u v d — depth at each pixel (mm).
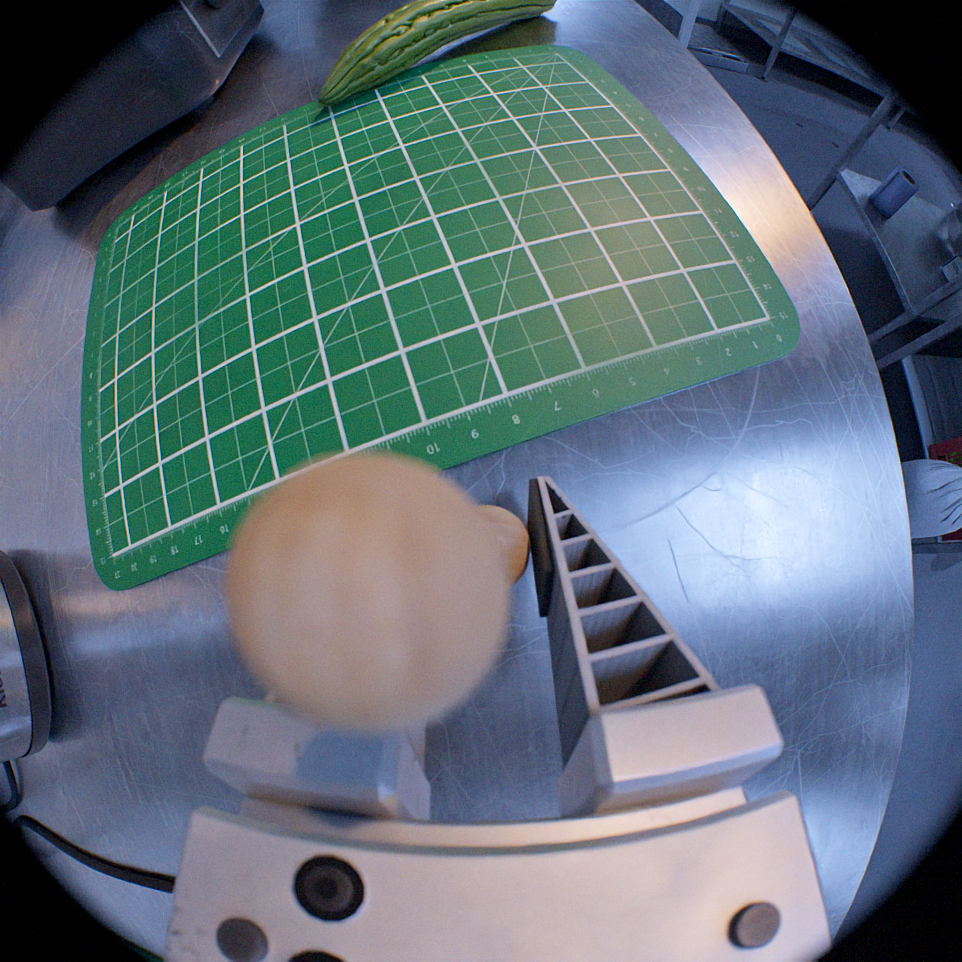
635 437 123
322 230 137
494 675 117
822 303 124
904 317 783
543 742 113
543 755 113
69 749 121
